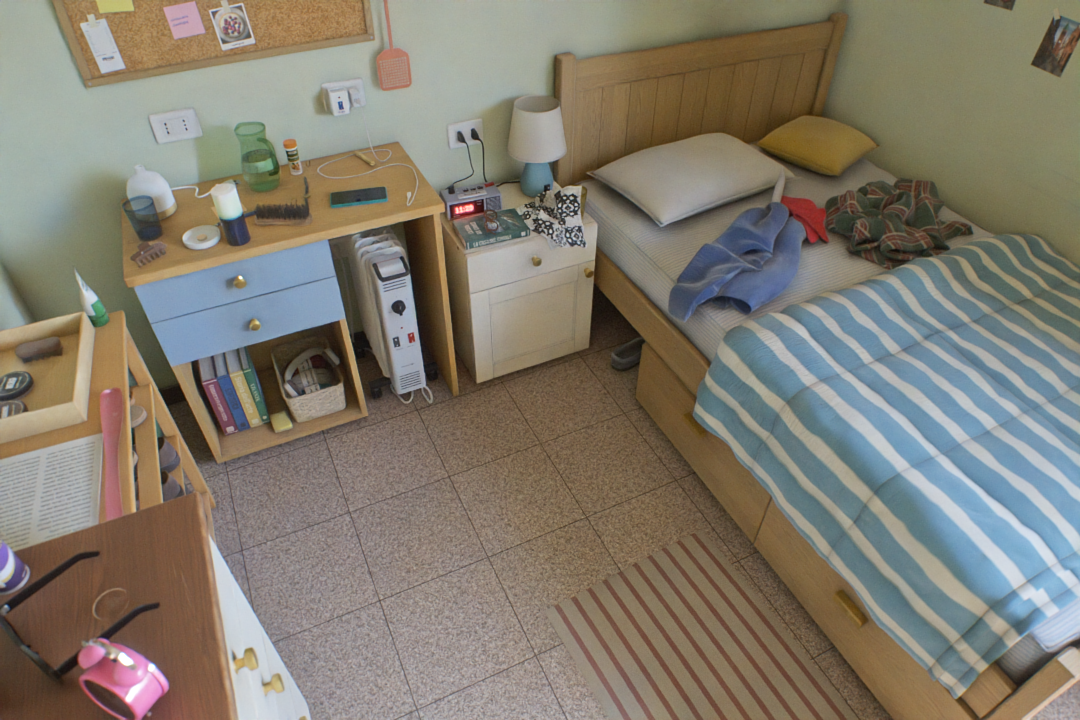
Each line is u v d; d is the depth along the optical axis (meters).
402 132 2.130
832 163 2.392
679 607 1.817
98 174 1.822
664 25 2.291
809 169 2.474
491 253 2.071
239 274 1.753
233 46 1.767
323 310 1.931
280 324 1.898
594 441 2.245
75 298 1.998
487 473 2.148
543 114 2.083
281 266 1.792
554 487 2.110
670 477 2.139
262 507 2.049
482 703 1.639
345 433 2.266
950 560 1.288
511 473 2.149
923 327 1.768
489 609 1.817
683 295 1.876
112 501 1.175
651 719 1.608
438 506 2.057
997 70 2.113
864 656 1.619
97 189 1.844
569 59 2.156
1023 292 1.880
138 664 0.746
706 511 2.046
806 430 1.555
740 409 1.746
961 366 1.654
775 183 2.328
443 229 2.189
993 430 1.505
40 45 1.590
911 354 1.692
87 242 1.917
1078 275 1.946
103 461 1.256
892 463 1.435
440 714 1.619
